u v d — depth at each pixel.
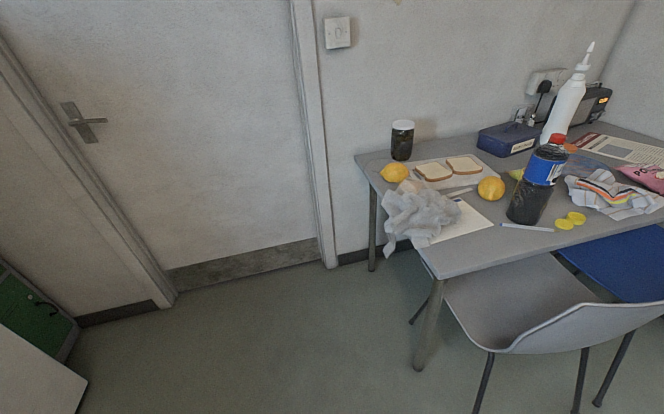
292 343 1.295
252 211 1.381
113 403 1.152
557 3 1.061
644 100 1.166
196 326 1.406
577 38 1.165
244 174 1.254
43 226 1.097
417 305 1.401
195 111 1.054
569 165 0.999
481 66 1.137
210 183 1.240
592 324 0.548
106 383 1.219
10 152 0.924
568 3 1.071
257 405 1.104
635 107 1.199
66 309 1.367
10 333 0.924
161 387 1.187
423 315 1.355
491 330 0.816
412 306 1.398
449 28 1.022
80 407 1.150
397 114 1.174
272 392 1.137
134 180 1.153
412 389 1.105
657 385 1.050
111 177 1.124
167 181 1.188
